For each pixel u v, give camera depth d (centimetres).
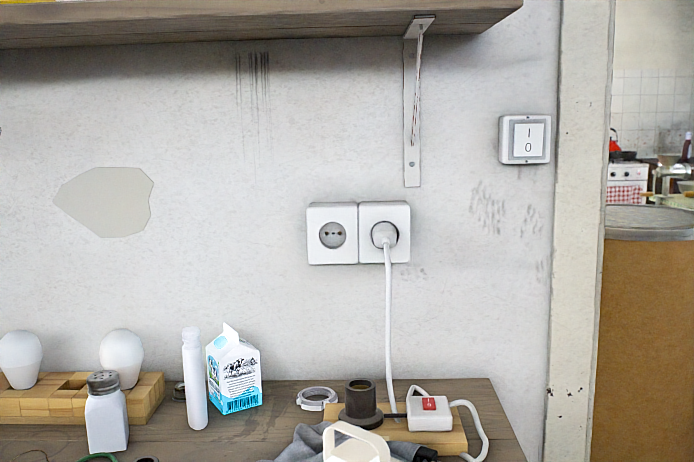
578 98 87.9
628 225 203.4
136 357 85.9
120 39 82.7
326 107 90.4
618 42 534.2
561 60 87.1
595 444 214.4
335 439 74.4
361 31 81.6
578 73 87.3
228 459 75.7
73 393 85.4
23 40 80.0
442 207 92.7
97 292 96.8
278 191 92.9
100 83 90.6
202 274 95.7
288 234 94.1
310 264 94.9
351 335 96.9
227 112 90.9
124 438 77.6
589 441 99.3
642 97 542.5
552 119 89.8
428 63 88.8
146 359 98.7
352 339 97.1
